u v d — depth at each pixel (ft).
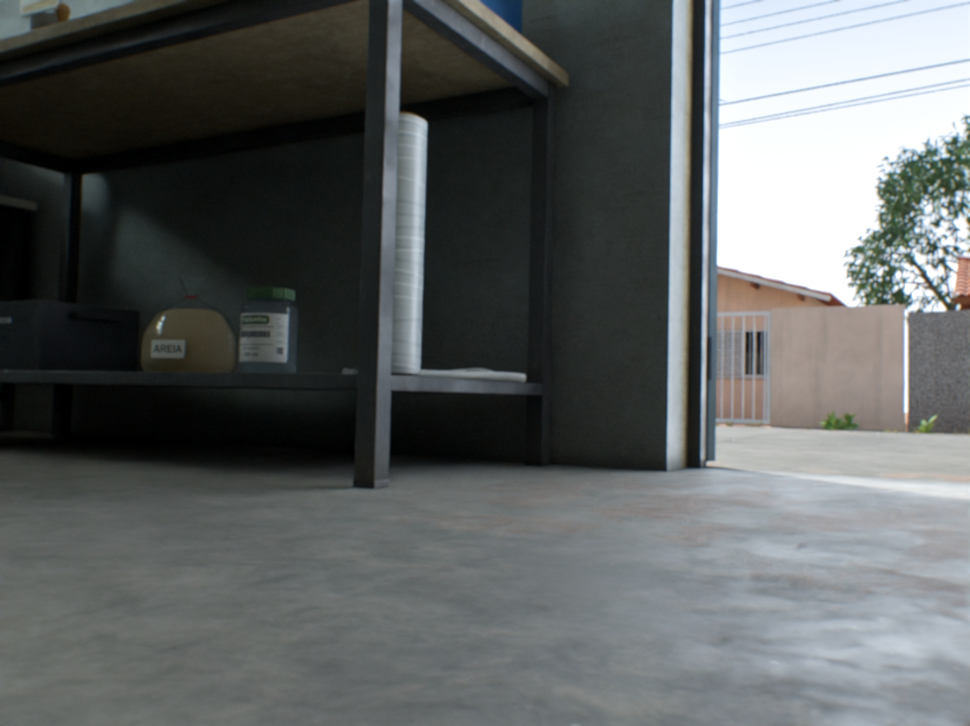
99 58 5.869
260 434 7.980
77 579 2.245
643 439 6.247
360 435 4.607
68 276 8.972
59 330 6.937
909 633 1.906
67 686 1.440
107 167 8.763
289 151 7.993
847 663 1.673
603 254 6.468
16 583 2.183
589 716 1.360
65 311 6.980
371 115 4.684
